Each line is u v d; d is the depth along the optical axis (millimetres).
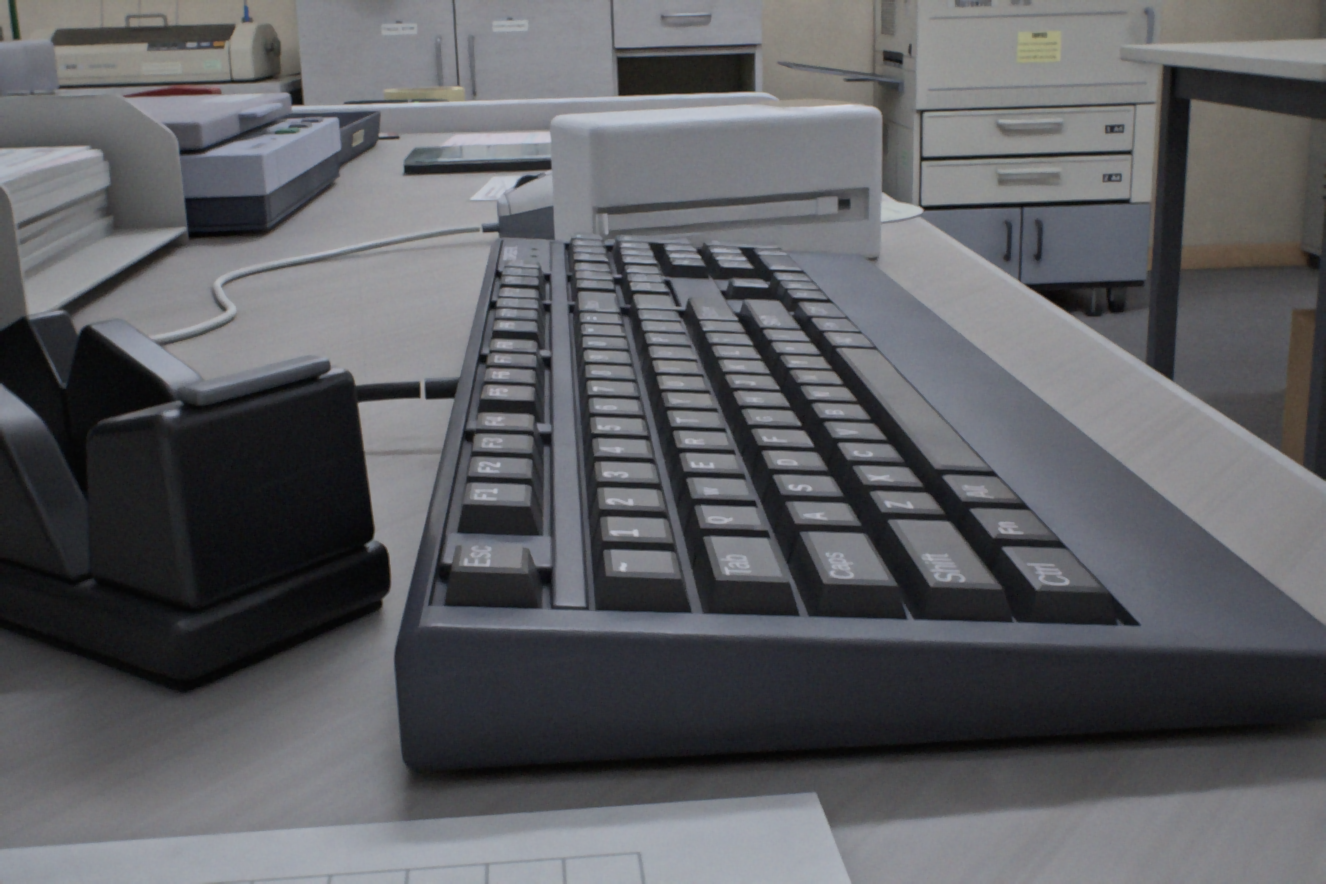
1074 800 257
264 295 737
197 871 238
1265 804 254
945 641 266
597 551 296
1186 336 3930
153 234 870
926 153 4048
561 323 511
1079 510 343
